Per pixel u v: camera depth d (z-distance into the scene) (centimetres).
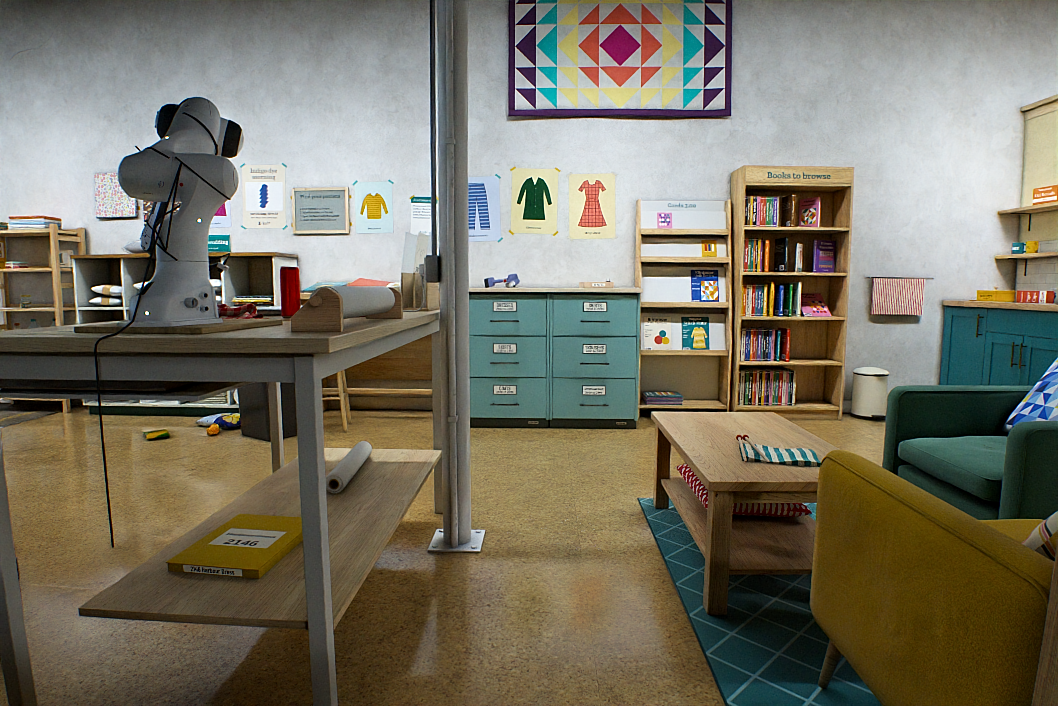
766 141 459.3
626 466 337.0
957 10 442.3
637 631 173.7
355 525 178.6
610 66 453.8
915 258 464.6
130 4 465.1
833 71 451.4
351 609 185.3
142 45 468.5
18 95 476.5
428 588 199.2
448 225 215.6
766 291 448.8
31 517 252.3
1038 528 92.8
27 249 490.6
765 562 185.5
